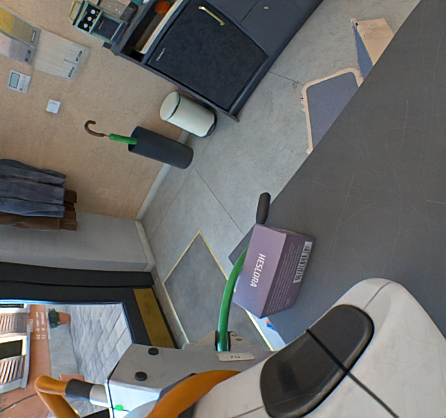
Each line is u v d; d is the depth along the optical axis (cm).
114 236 186.1
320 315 19.6
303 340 5.3
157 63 102.0
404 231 16.1
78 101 128.2
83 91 125.9
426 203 15.1
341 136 21.4
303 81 120.9
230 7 96.8
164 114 147.7
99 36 89.8
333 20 110.5
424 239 14.8
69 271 143.0
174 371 9.6
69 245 147.7
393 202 17.1
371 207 18.4
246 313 118.6
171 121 152.9
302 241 19.7
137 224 216.9
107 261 161.4
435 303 12.9
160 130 176.1
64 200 147.6
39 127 121.7
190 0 87.6
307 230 22.3
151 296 175.7
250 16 105.0
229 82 129.2
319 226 21.6
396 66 17.6
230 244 136.7
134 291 169.4
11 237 114.9
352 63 100.3
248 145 141.7
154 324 155.7
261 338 109.0
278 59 137.4
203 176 167.1
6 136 109.6
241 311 121.1
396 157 17.4
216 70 120.2
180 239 172.5
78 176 161.9
